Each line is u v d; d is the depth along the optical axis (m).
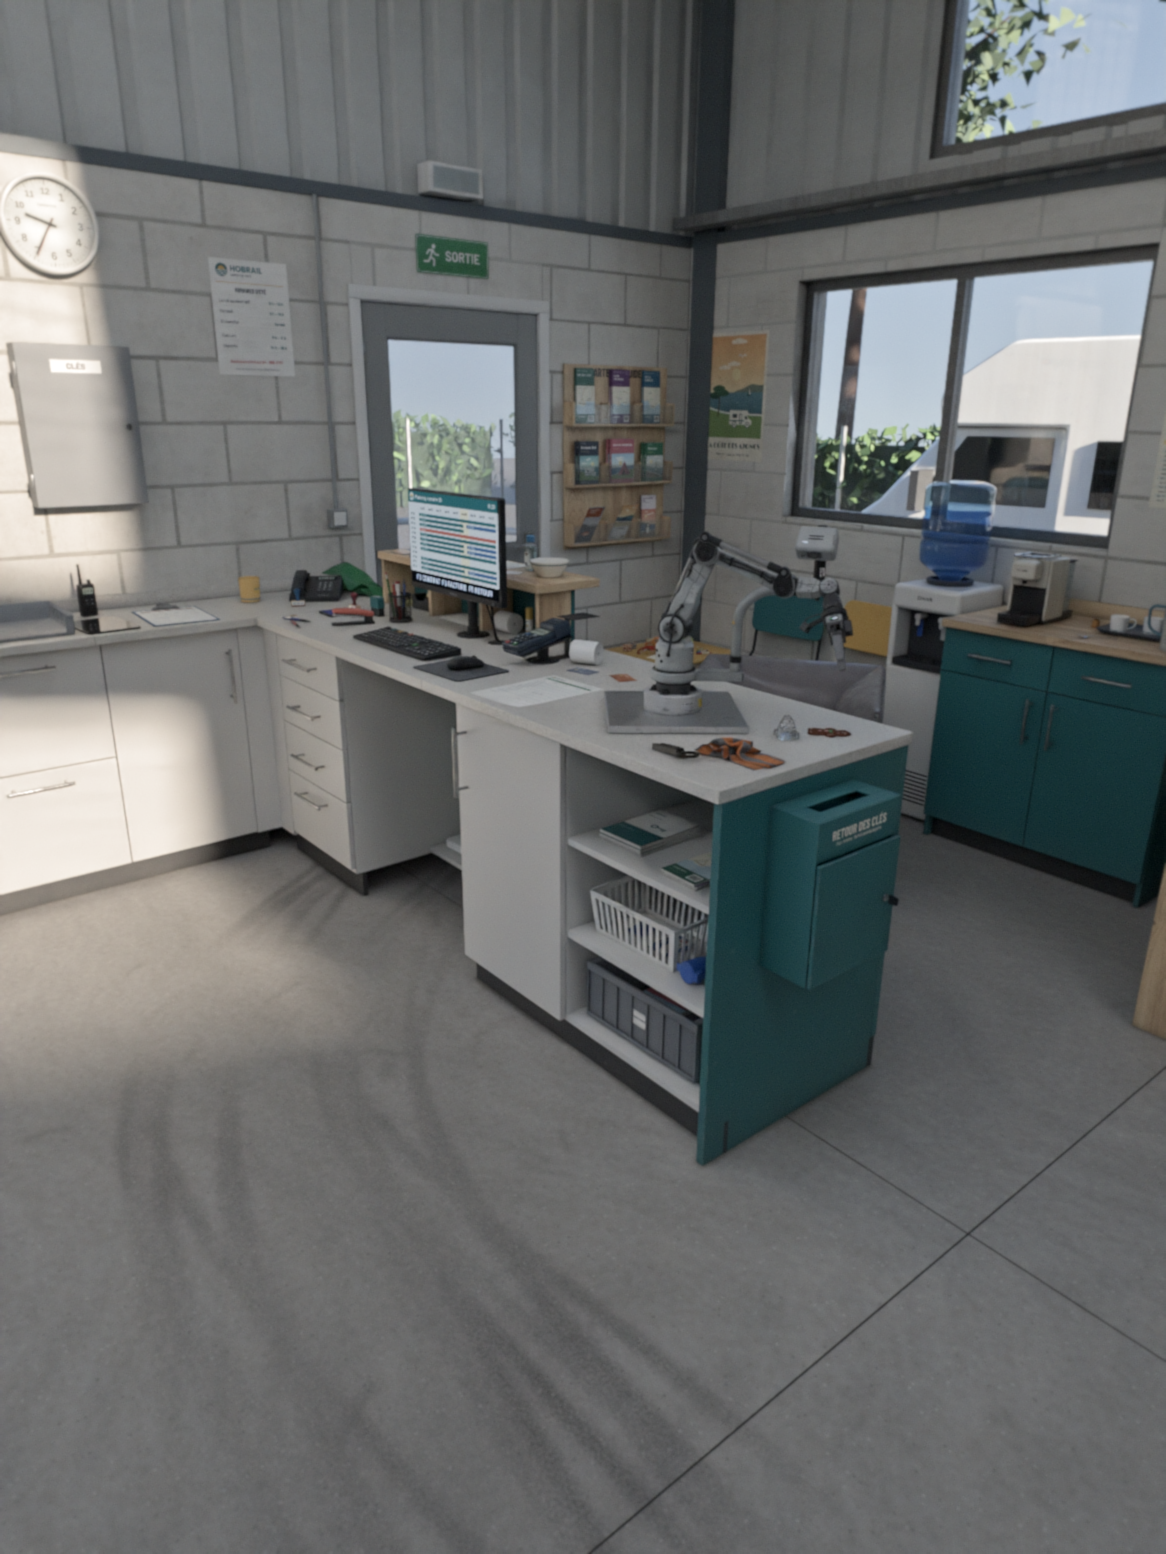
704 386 5.308
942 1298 2.045
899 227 4.323
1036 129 3.895
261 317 3.978
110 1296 2.032
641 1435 1.766
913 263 4.307
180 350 3.830
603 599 5.434
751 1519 1.634
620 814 2.728
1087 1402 1.833
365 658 3.163
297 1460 1.719
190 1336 1.946
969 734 4.019
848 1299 2.041
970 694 3.980
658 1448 1.745
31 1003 3.023
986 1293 2.058
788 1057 2.508
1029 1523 1.632
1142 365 3.718
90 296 3.603
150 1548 1.585
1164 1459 1.734
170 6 3.591
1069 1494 1.677
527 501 4.974
